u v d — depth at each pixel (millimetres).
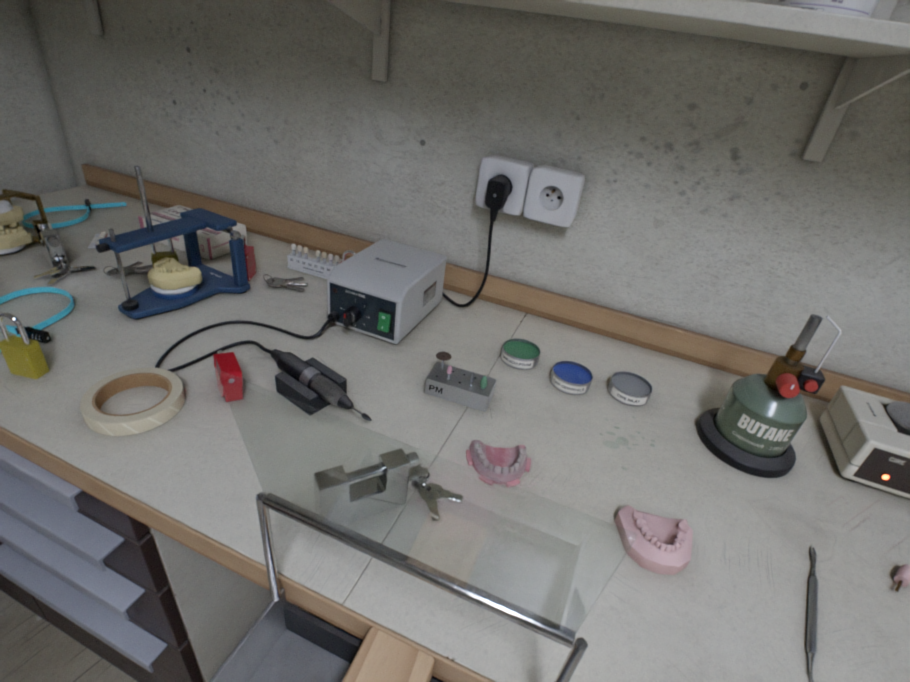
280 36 850
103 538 585
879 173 628
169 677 811
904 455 571
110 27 974
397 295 715
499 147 798
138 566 615
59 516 602
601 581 459
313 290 875
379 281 729
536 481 556
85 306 742
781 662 412
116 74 1023
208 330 729
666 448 631
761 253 724
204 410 586
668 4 448
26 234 857
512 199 789
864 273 685
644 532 479
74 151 1180
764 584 476
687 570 480
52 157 1161
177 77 969
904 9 550
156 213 978
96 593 635
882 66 497
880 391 734
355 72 830
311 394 596
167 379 596
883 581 494
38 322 692
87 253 890
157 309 738
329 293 753
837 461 631
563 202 761
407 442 583
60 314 699
